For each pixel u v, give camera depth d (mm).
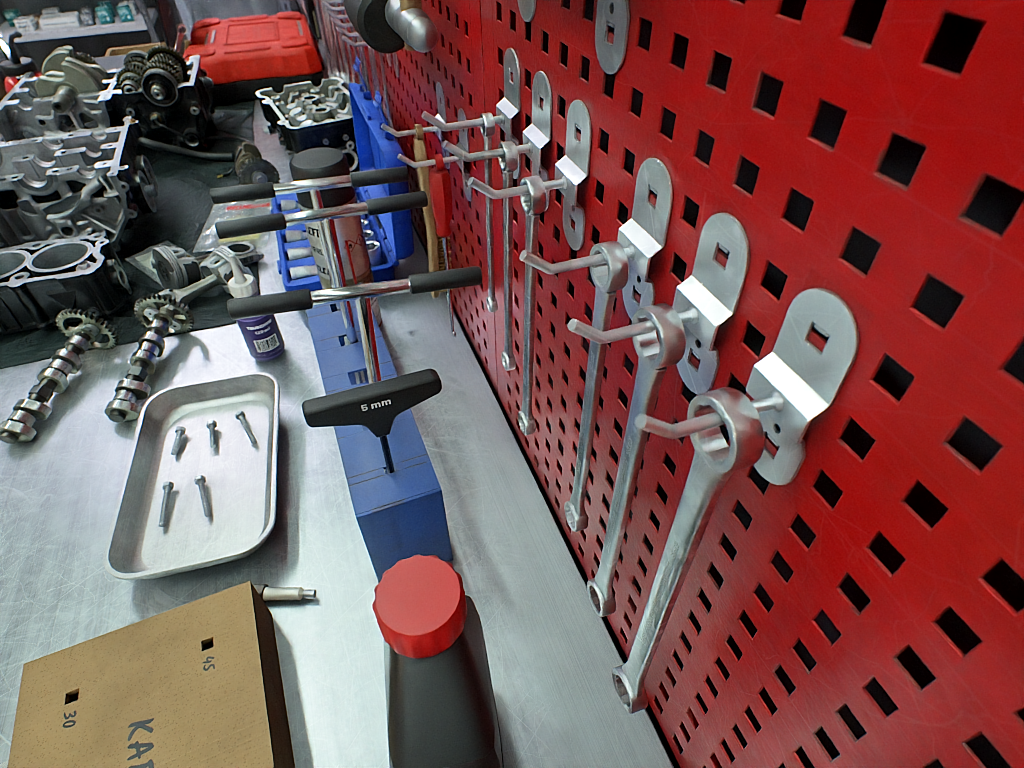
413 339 791
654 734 446
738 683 313
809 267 195
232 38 1505
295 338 798
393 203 527
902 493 182
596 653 490
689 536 254
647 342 263
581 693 468
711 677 343
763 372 219
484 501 601
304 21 1633
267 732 398
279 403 709
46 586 543
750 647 292
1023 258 134
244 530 567
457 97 554
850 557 210
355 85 944
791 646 259
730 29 202
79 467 643
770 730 294
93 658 435
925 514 218
